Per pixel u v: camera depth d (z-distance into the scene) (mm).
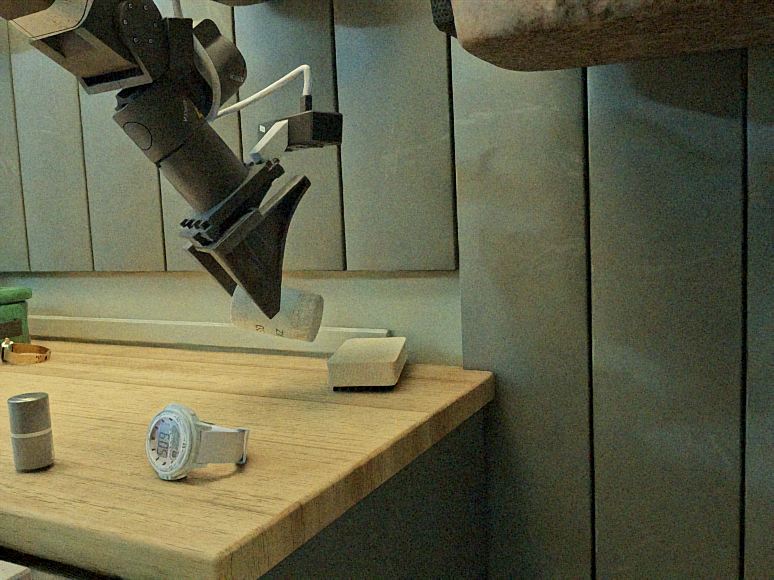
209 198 598
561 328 683
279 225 615
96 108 926
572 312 676
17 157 1006
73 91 941
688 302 629
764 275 599
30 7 484
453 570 659
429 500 610
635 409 660
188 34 552
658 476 657
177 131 574
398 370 680
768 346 604
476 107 696
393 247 754
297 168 797
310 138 597
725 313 616
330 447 511
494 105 688
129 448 528
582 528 695
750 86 588
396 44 727
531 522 718
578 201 662
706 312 623
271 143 631
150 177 896
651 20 450
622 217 646
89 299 997
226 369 787
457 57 699
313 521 430
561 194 669
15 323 924
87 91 579
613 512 680
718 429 629
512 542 730
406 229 745
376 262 765
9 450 536
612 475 676
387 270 761
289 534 408
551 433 699
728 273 612
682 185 620
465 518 685
